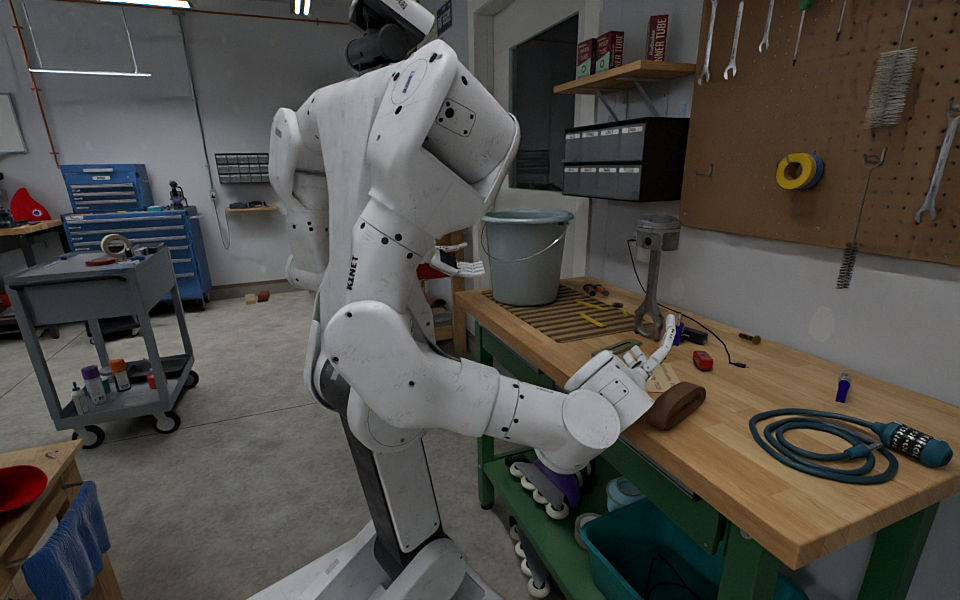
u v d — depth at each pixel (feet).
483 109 1.617
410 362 1.609
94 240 12.526
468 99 1.565
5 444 7.433
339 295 2.404
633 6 4.572
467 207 1.686
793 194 3.279
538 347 3.566
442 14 9.516
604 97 5.152
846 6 2.830
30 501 3.225
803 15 2.952
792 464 2.102
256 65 14.058
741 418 2.529
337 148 2.247
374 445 2.289
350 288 1.637
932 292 2.689
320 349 2.744
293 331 12.310
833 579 3.461
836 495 1.939
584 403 1.841
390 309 1.606
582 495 4.979
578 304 4.580
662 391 2.835
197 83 13.646
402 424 1.651
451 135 1.597
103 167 12.509
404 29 2.095
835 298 3.186
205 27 13.347
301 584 3.391
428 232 1.644
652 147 4.023
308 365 2.636
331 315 2.508
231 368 10.097
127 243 7.711
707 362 3.065
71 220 12.608
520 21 7.251
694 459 2.192
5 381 9.701
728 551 2.191
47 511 3.586
